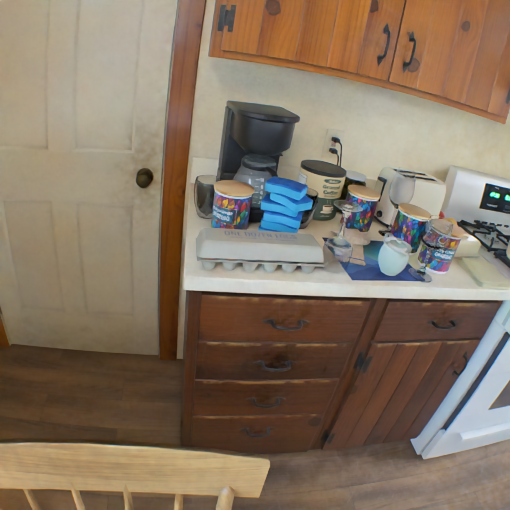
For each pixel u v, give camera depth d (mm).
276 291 871
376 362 1098
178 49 1105
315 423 1222
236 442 1220
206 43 1123
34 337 1639
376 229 1235
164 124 1249
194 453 453
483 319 1084
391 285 920
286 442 1262
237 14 822
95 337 1684
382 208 1258
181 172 1326
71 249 1438
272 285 861
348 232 1091
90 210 1380
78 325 1636
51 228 1390
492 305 1058
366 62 922
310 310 950
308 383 1100
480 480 1350
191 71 1149
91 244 1454
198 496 1206
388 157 1420
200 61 1152
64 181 1292
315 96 1264
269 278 863
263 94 1239
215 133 1288
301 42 878
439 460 1447
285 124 982
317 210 1194
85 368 1637
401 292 930
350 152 1391
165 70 1154
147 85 1170
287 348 1009
